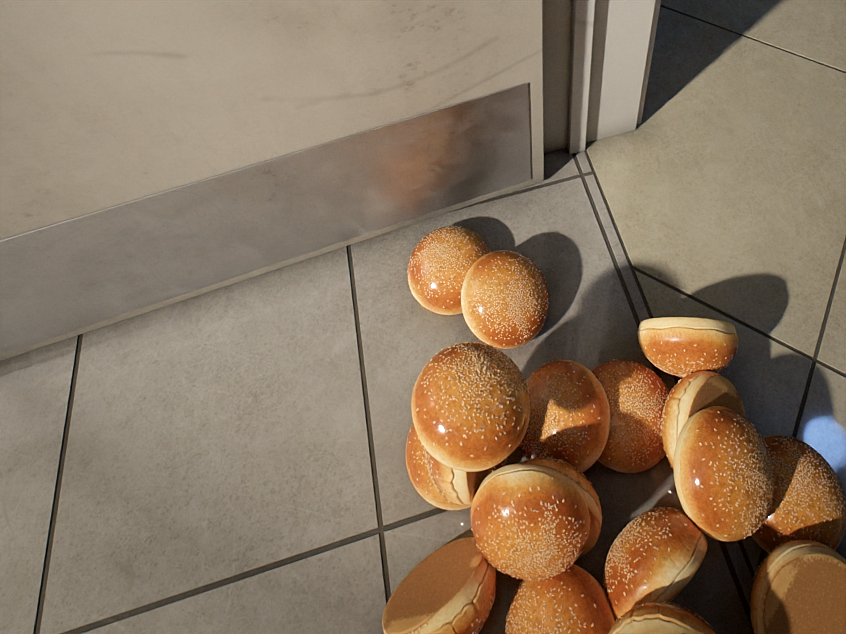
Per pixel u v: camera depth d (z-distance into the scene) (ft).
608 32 2.904
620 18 2.863
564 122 3.275
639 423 2.471
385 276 3.024
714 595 2.277
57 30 1.874
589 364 2.762
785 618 2.073
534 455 2.423
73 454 2.598
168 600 2.309
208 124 2.300
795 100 3.593
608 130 3.426
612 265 3.030
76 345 2.863
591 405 2.429
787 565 2.112
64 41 1.904
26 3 1.791
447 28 2.374
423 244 2.973
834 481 2.372
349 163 2.688
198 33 2.037
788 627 2.070
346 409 2.676
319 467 2.549
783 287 2.947
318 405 2.688
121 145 2.233
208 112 2.264
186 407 2.695
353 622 2.255
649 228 3.141
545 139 3.332
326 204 2.819
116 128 2.178
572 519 2.082
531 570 2.068
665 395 2.570
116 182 2.339
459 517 2.436
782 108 3.561
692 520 2.198
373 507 2.462
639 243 3.095
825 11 4.006
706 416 2.301
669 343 2.512
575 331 2.848
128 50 1.995
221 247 2.777
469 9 2.347
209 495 2.499
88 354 2.837
